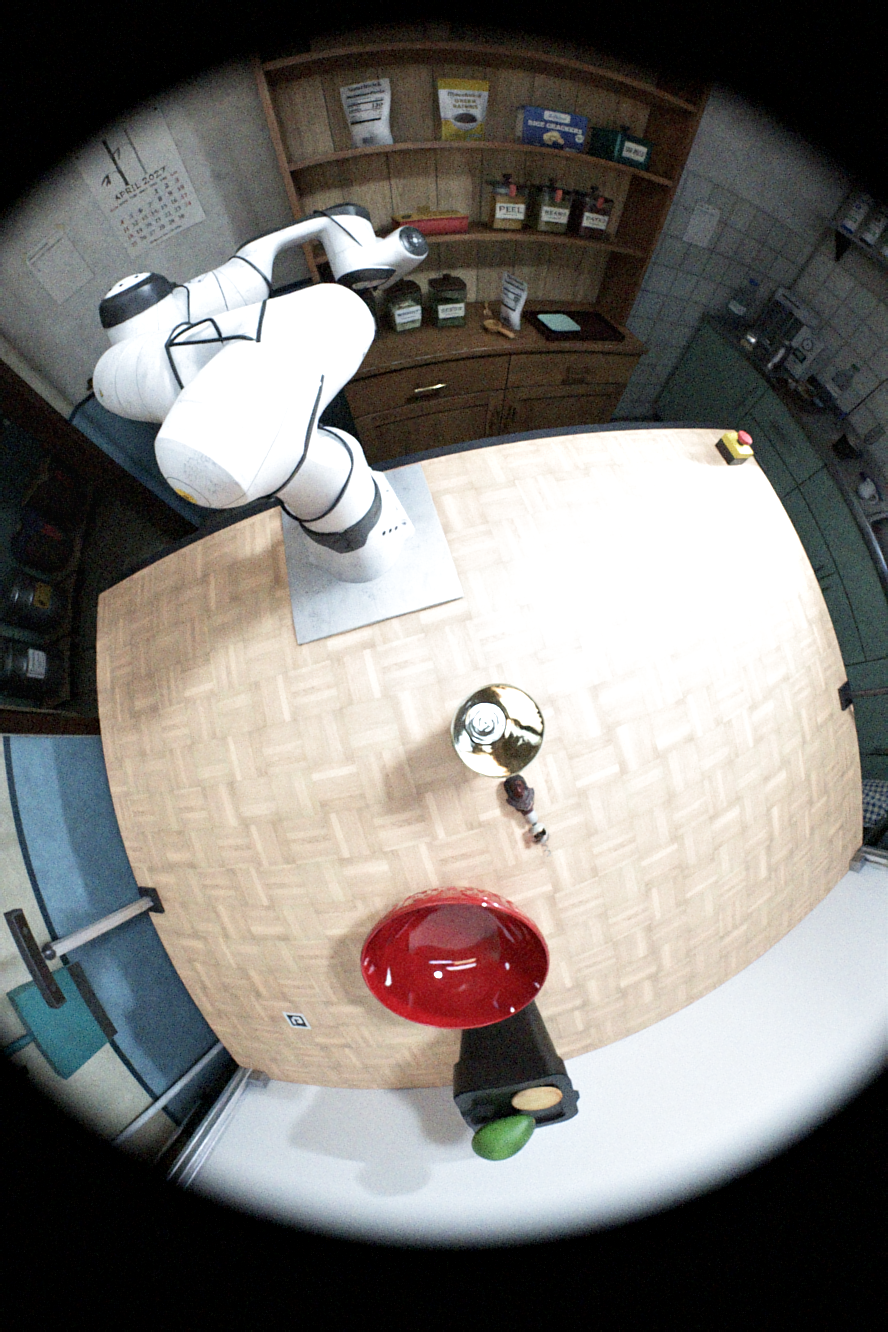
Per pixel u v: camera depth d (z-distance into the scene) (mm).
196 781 467
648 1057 252
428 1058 332
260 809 460
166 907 400
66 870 400
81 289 293
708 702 489
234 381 163
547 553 551
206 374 157
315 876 436
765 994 245
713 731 477
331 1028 349
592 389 1085
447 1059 331
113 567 1579
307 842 449
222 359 160
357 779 474
